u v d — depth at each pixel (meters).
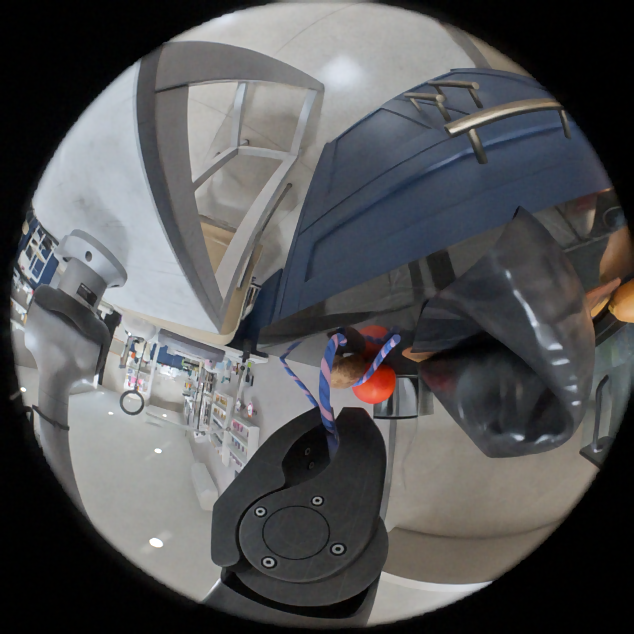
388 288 0.111
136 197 0.060
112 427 1.517
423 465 0.355
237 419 1.134
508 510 0.115
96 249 0.079
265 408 1.008
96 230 0.069
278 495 0.051
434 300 0.077
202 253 0.167
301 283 0.222
